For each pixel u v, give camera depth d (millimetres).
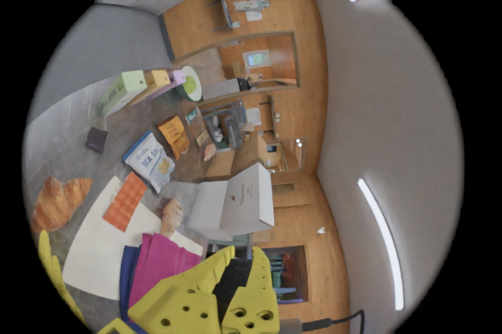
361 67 628
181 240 352
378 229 692
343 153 1426
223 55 3890
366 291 501
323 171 2202
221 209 429
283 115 1852
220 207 436
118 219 161
